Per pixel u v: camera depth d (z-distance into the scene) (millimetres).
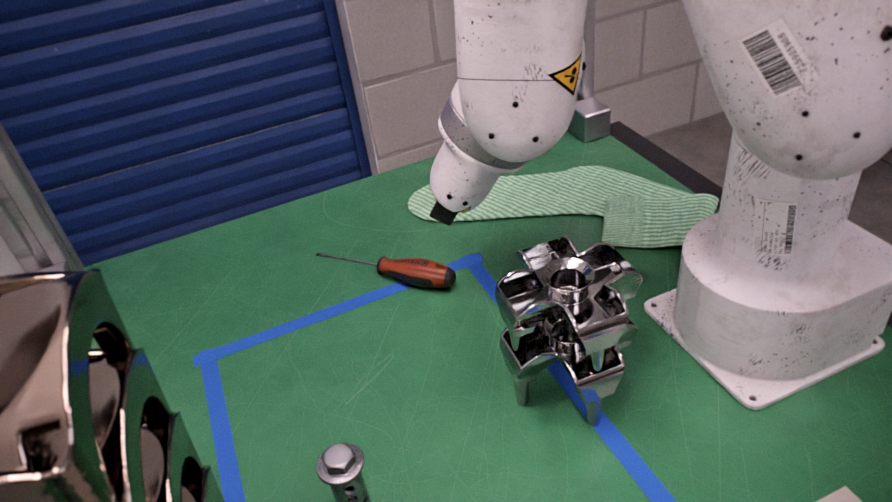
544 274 449
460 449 481
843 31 268
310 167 1991
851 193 423
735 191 447
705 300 482
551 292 449
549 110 411
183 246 726
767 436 461
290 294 641
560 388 514
